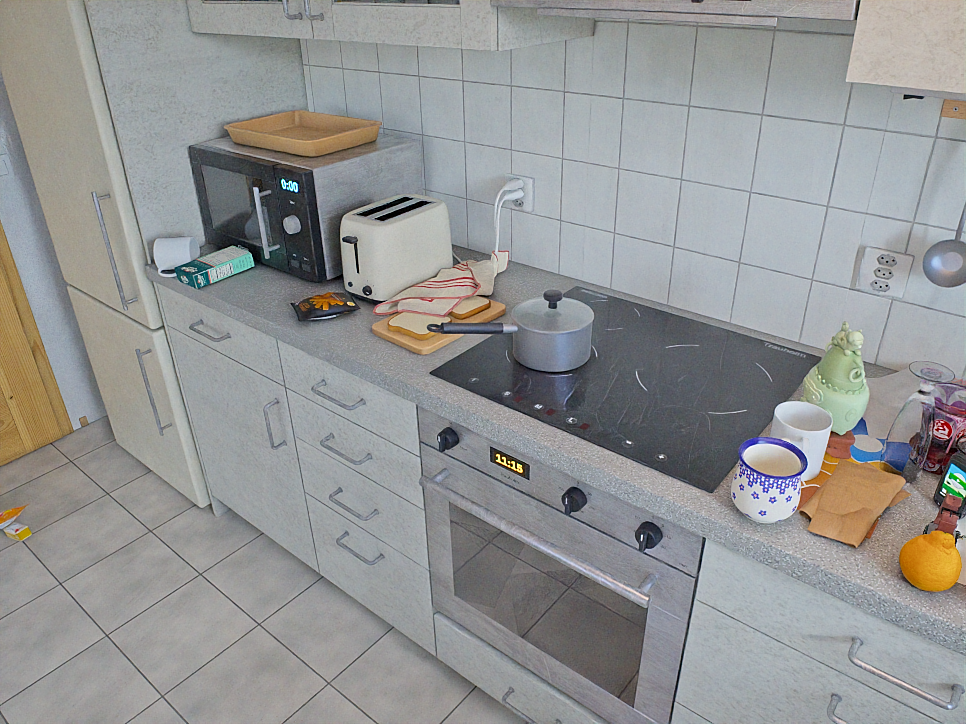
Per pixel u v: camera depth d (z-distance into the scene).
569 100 1.607
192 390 2.108
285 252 1.802
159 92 1.827
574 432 1.216
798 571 0.970
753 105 1.357
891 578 0.922
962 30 0.837
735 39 1.330
